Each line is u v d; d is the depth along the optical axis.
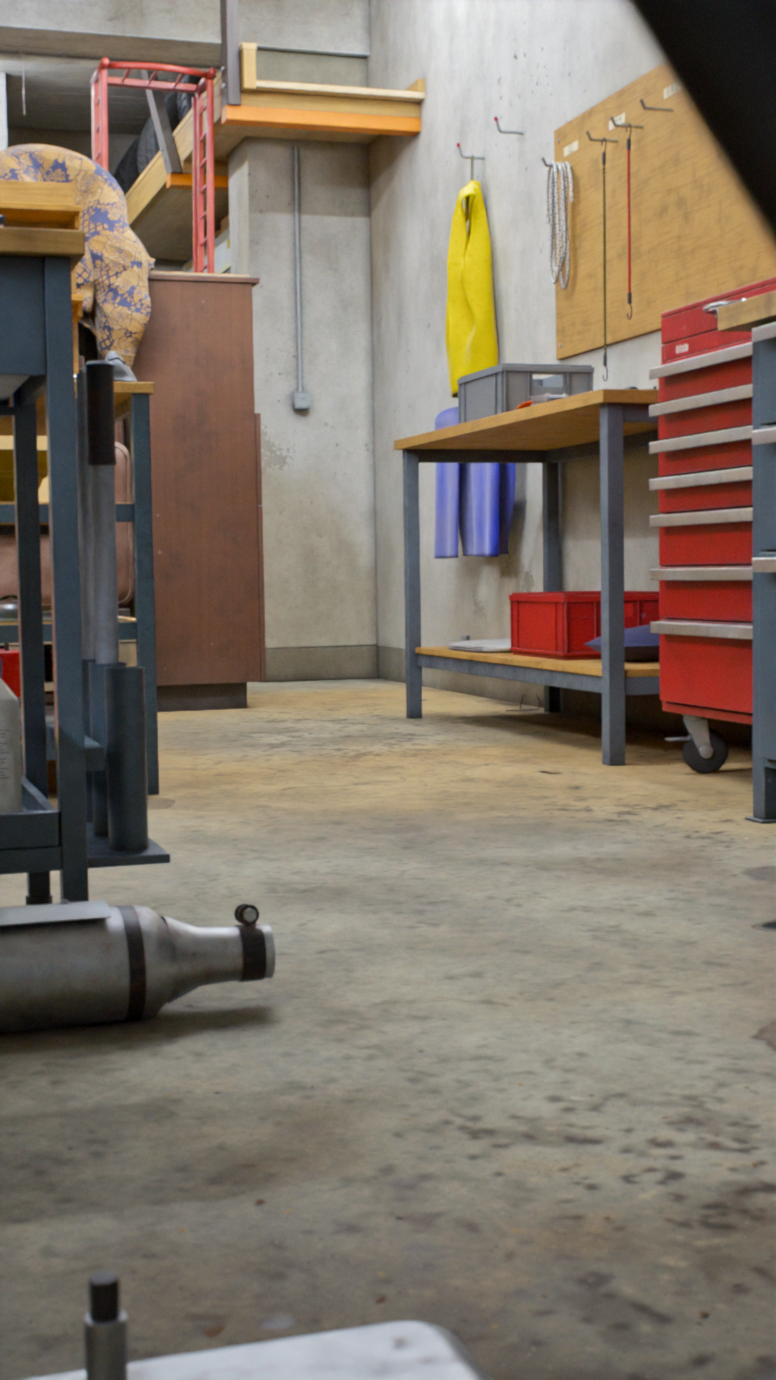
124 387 3.468
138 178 9.149
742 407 3.380
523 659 4.459
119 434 5.496
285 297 7.079
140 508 3.498
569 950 2.038
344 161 7.118
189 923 2.231
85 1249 1.156
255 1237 1.172
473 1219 1.198
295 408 7.101
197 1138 1.380
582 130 5.119
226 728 5.044
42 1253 1.150
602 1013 1.747
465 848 2.798
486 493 5.667
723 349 3.479
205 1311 1.056
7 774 2.041
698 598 3.580
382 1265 1.121
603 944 2.067
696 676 3.601
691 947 2.043
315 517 7.176
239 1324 1.037
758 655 3.016
